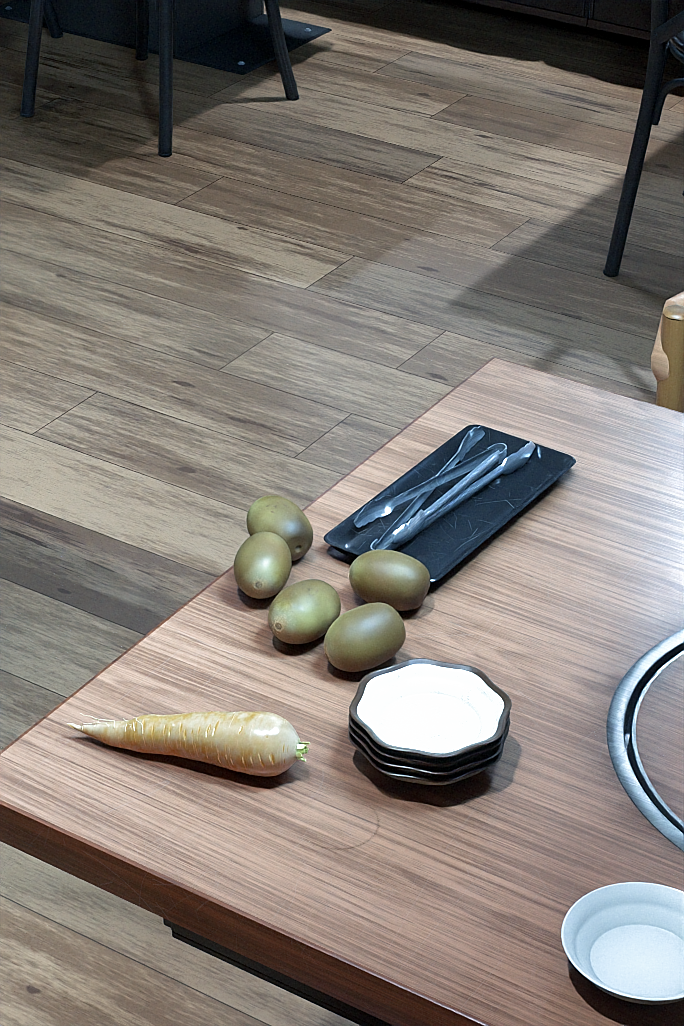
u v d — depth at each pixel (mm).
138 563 3202
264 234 4224
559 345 3835
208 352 3789
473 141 4662
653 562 1871
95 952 2491
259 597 1791
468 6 5449
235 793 1591
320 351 3800
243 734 1584
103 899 2570
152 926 2531
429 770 1566
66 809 1572
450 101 4867
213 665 1729
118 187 4414
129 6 5093
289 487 3398
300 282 4040
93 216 4286
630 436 2061
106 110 4786
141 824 1559
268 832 1554
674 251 4189
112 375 3710
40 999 2424
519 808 1581
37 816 1564
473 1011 1402
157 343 3816
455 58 5114
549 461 1999
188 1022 2398
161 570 3187
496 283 4050
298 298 3981
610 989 1383
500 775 1614
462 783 1605
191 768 1615
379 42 5202
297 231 4239
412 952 1449
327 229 4250
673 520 1931
